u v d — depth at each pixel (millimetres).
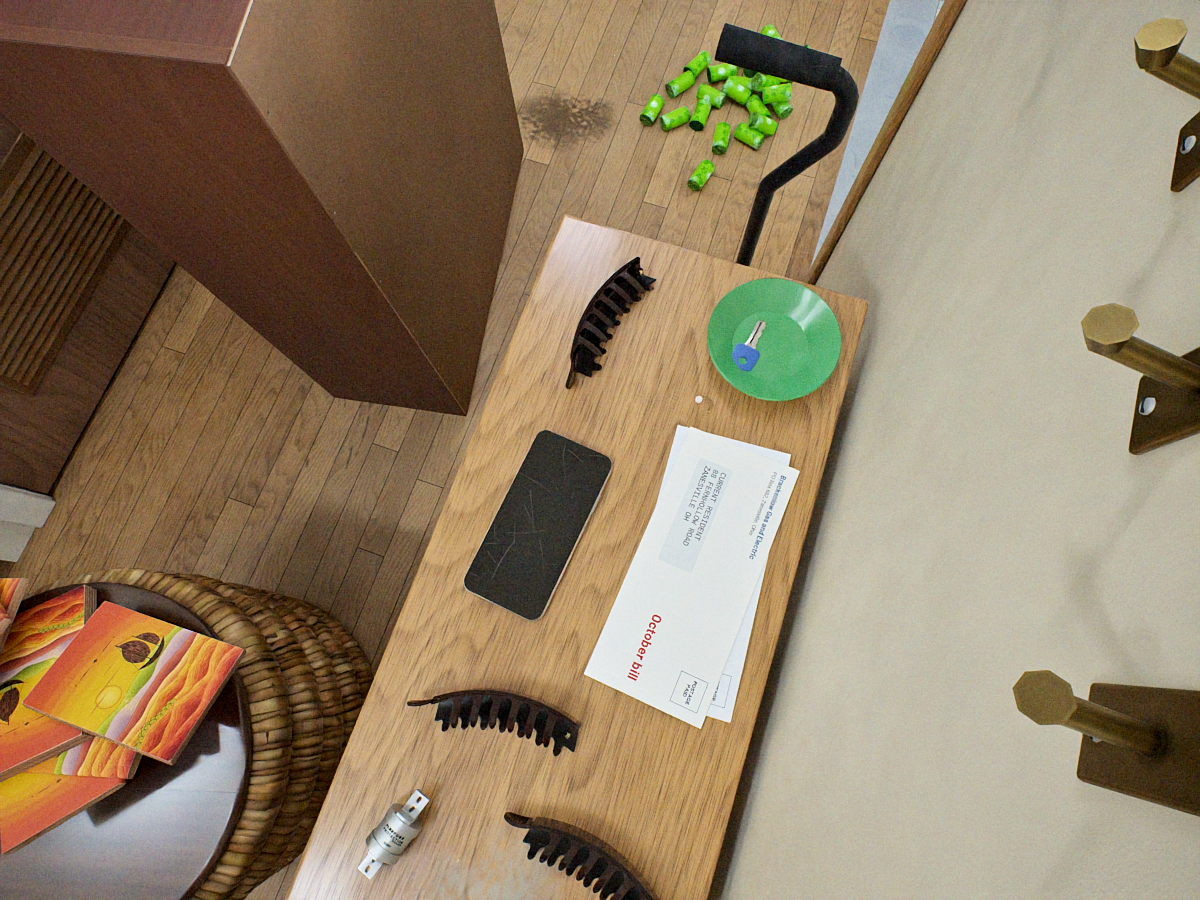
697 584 579
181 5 581
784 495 596
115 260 1384
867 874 318
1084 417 262
